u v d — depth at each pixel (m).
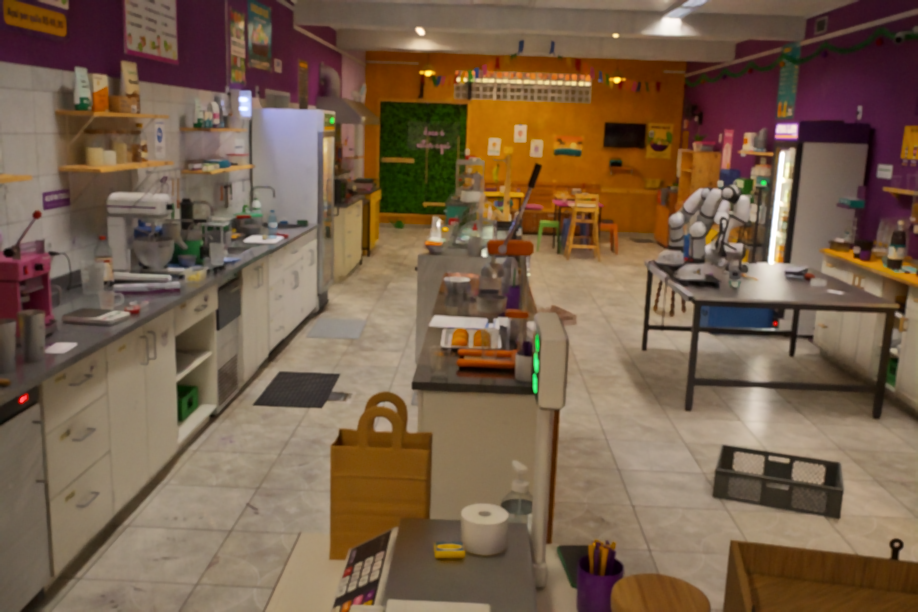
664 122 15.153
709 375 6.612
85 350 3.314
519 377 2.912
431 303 6.185
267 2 8.346
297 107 9.833
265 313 6.220
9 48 3.897
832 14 8.621
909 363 5.740
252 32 7.859
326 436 5.034
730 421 5.550
